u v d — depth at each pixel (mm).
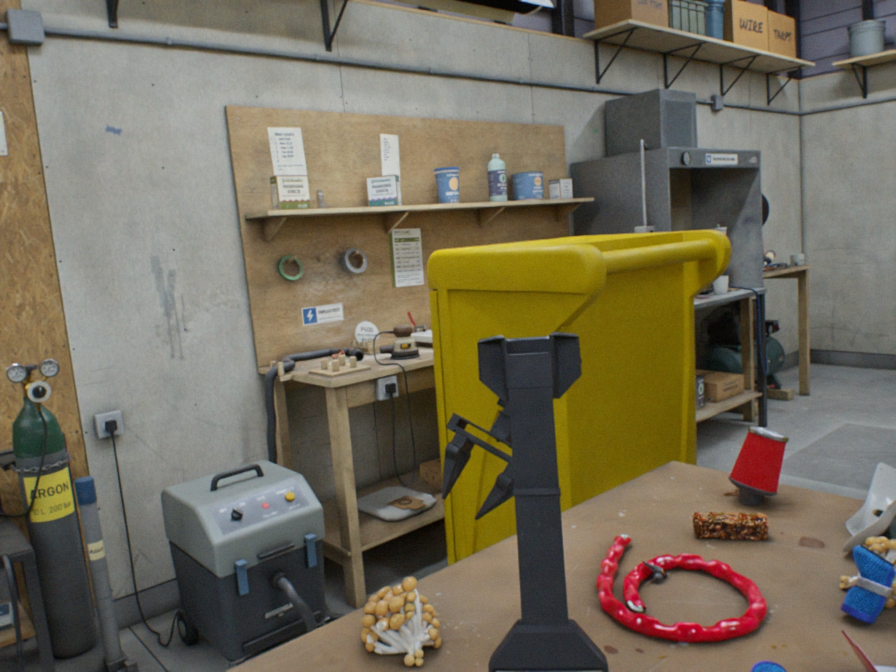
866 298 5802
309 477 3111
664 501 1395
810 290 6135
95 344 2523
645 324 2416
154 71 2600
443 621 1025
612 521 1320
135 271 2597
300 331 3019
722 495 1402
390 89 3277
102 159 2504
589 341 2213
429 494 3131
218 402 2826
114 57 2508
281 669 940
